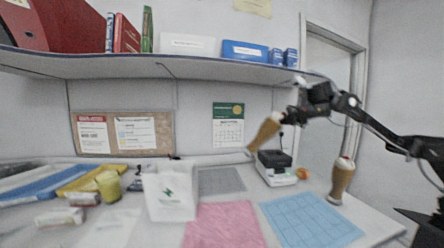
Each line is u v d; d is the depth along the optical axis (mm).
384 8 795
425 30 653
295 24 704
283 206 378
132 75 510
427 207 649
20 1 251
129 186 437
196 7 562
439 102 611
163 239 257
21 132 454
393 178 767
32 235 230
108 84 526
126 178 509
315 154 1517
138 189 427
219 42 620
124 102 559
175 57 358
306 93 313
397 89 752
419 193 666
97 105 527
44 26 265
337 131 1216
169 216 315
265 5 639
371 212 300
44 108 460
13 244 221
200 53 400
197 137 674
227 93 675
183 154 671
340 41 854
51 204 301
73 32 325
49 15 274
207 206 382
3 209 295
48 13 273
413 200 684
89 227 248
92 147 537
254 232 286
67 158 504
